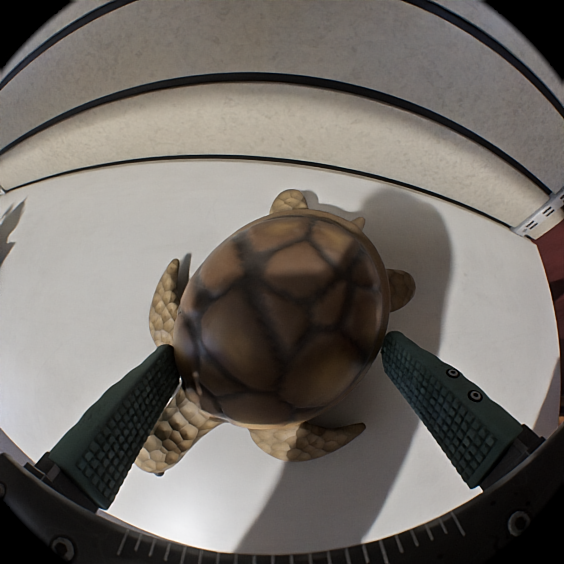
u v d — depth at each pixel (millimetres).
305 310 70
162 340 110
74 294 127
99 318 123
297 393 69
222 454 100
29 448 73
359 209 163
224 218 154
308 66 98
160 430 75
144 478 87
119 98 115
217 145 167
